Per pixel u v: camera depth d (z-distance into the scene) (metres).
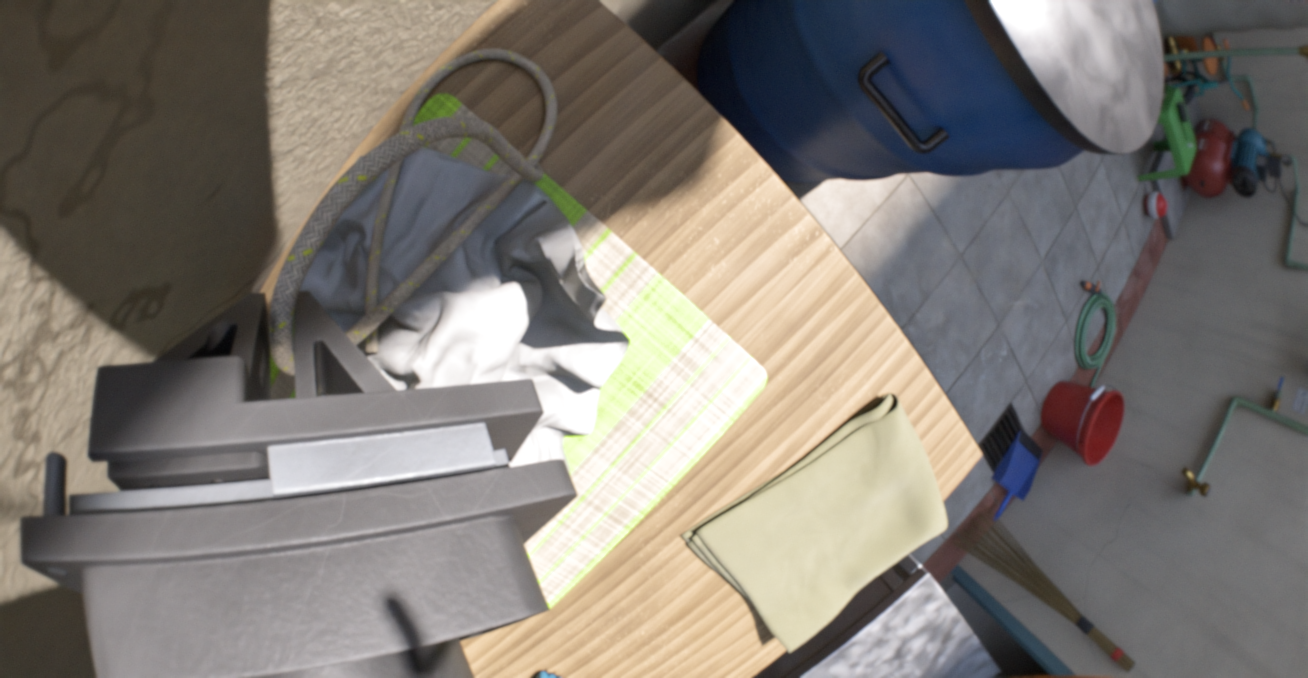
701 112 0.272
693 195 0.283
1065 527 1.338
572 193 0.269
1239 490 0.793
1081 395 1.348
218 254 0.182
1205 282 1.267
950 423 0.370
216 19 0.083
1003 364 1.402
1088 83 0.317
